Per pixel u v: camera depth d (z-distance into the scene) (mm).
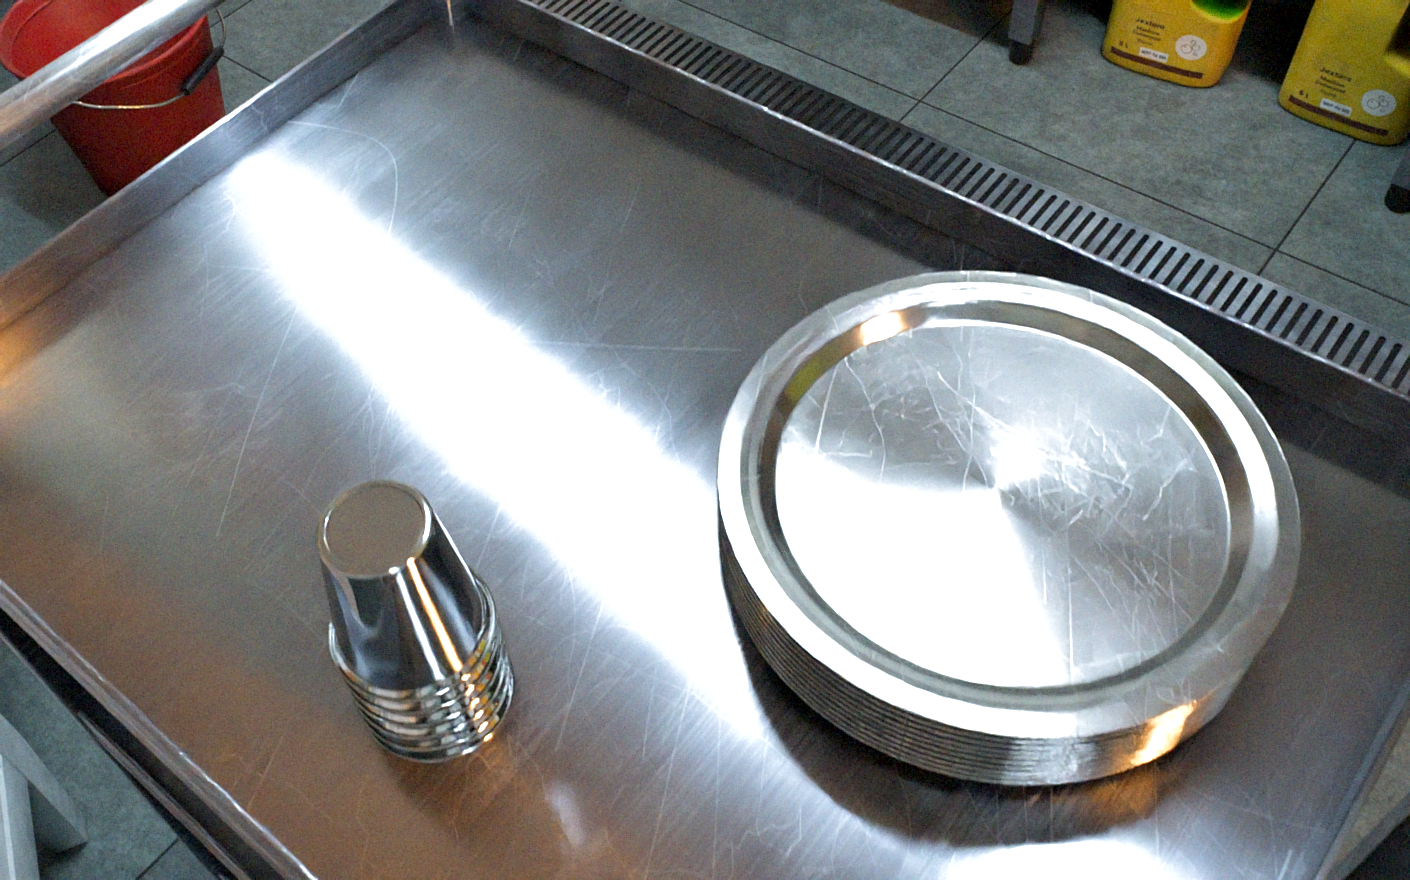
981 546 568
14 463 697
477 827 555
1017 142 2013
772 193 777
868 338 642
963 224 731
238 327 745
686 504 647
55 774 1497
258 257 779
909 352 638
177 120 1977
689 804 554
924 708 514
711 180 789
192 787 588
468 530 648
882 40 2191
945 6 2234
